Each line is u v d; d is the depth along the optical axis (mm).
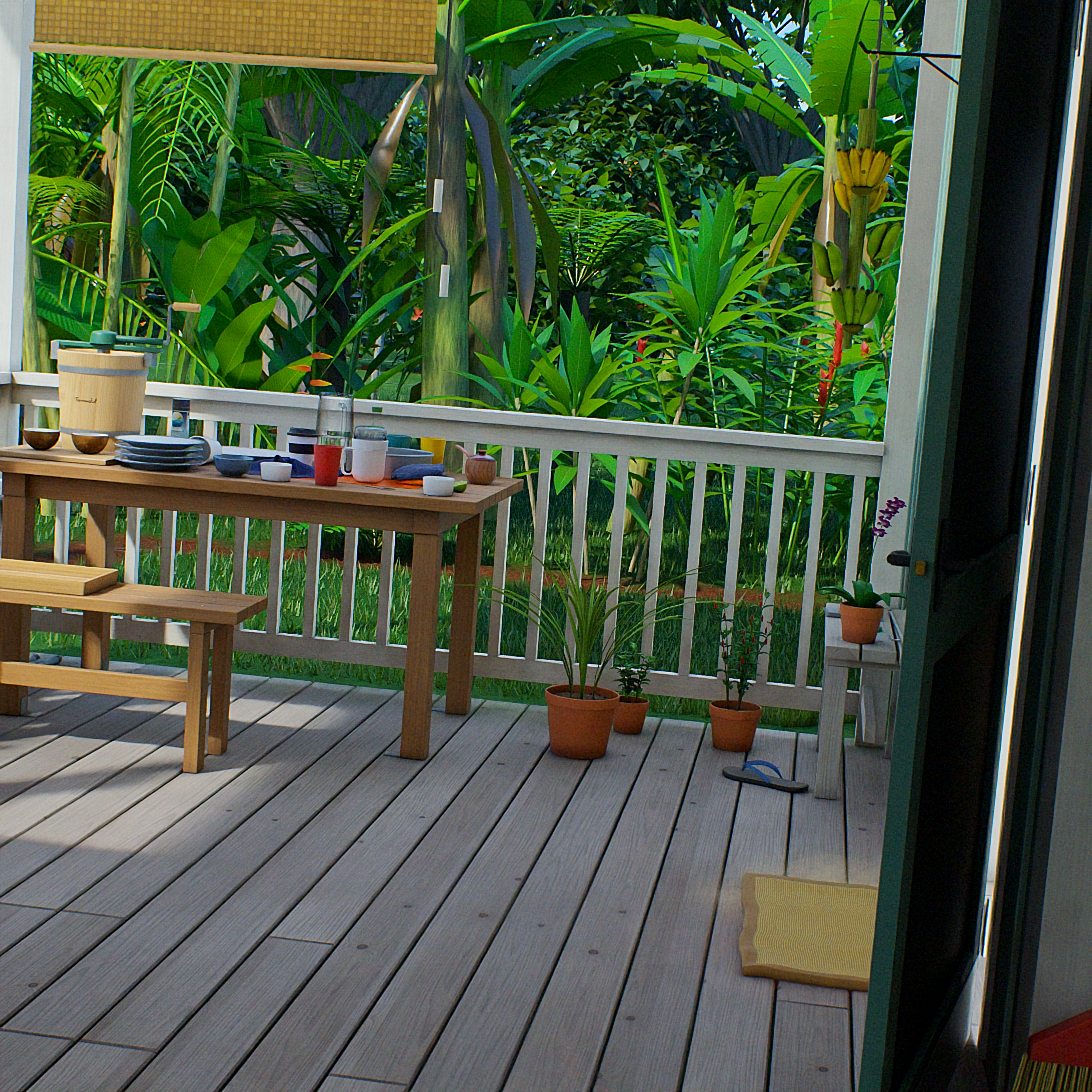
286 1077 3101
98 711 5590
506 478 5878
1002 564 3107
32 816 4470
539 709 6072
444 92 5797
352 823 4607
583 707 5389
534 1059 3248
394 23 5774
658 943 3895
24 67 6073
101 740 5246
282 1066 3143
